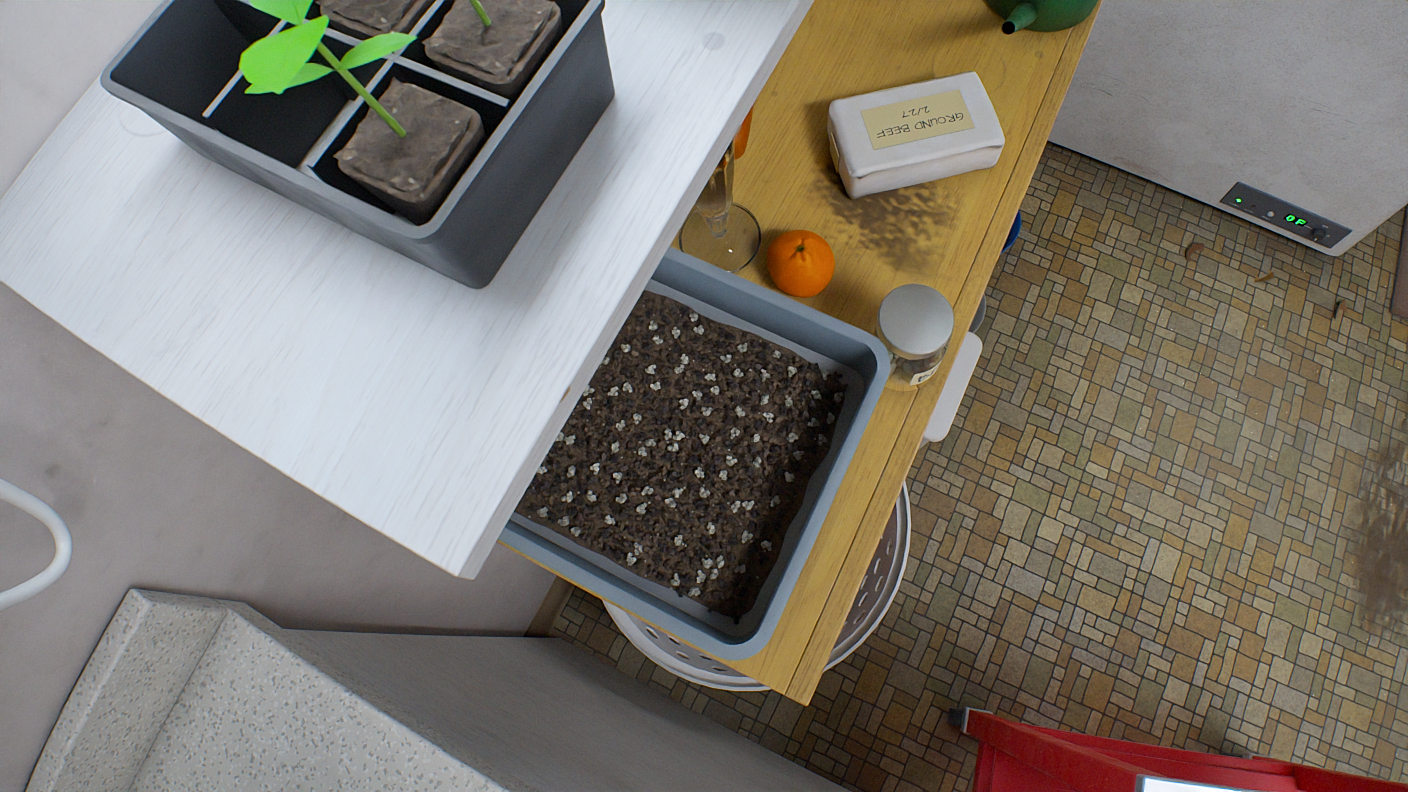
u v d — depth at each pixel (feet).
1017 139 2.517
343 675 1.697
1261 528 4.413
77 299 0.921
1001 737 3.177
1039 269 5.041
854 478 2.130
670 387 1.967
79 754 1.356
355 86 0.711
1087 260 5.059
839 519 2.091
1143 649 4.194
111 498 1.363
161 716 1.566
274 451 0.846
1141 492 4.510
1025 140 2.520
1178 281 4.993
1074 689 4.130
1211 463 4.561
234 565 1.761
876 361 1.809
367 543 2.281
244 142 0.877
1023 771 3.363
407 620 2.709
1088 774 2.203
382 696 1.706
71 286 0.928
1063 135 5.139
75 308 0.916
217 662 1.637
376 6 0.860
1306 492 4.480
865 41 2.671
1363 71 3.687
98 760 1.413
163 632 1.498
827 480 1.708
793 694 1.936
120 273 0.933
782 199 2.452
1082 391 4.740
